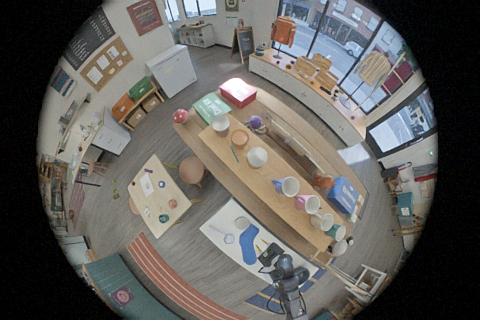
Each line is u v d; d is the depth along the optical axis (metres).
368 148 1.516
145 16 0.548
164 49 1.342
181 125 0.775
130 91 1.369
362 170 1.365
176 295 0.704
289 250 0.524
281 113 0.799
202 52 2.655
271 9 1.013
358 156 1.463
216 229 0.579
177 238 1.126
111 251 0.810
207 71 2.192
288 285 0.186
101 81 0.768
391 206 0.886
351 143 1.373
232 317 0.548
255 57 1.688
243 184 0.636
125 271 0.619
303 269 0.413
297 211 0.444
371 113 1.122
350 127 1.234
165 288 0.738
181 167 1.156
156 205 0.808
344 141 1.487
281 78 1.705
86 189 1.207
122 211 1.179
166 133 1.646
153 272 0.844
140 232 1.093
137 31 0.678
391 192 1.006
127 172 1.420
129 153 1.541
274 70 1.668
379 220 0.933
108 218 1.081
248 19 1.477
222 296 0.781
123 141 1.456
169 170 1.444
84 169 1.146
